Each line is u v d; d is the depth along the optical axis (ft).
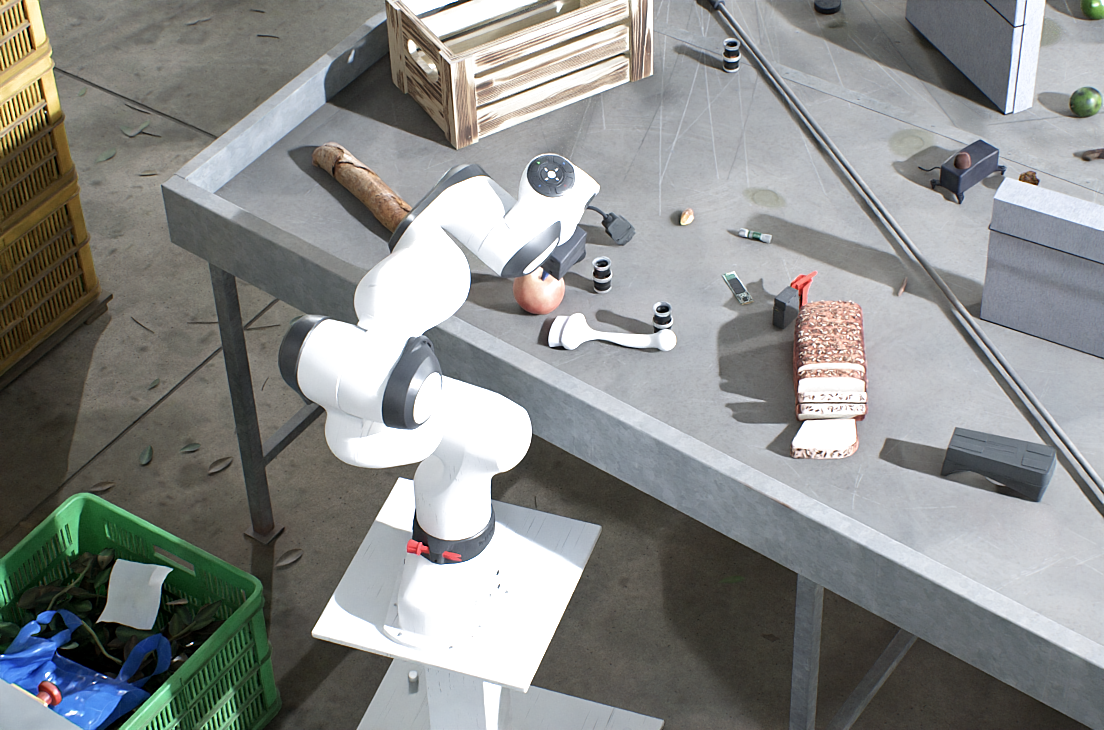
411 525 12.112
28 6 14.434
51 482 14.944
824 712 13.382
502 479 14.824
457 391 10.964
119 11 18.785
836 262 12.638
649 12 13.633
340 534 14.526
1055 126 13.439
